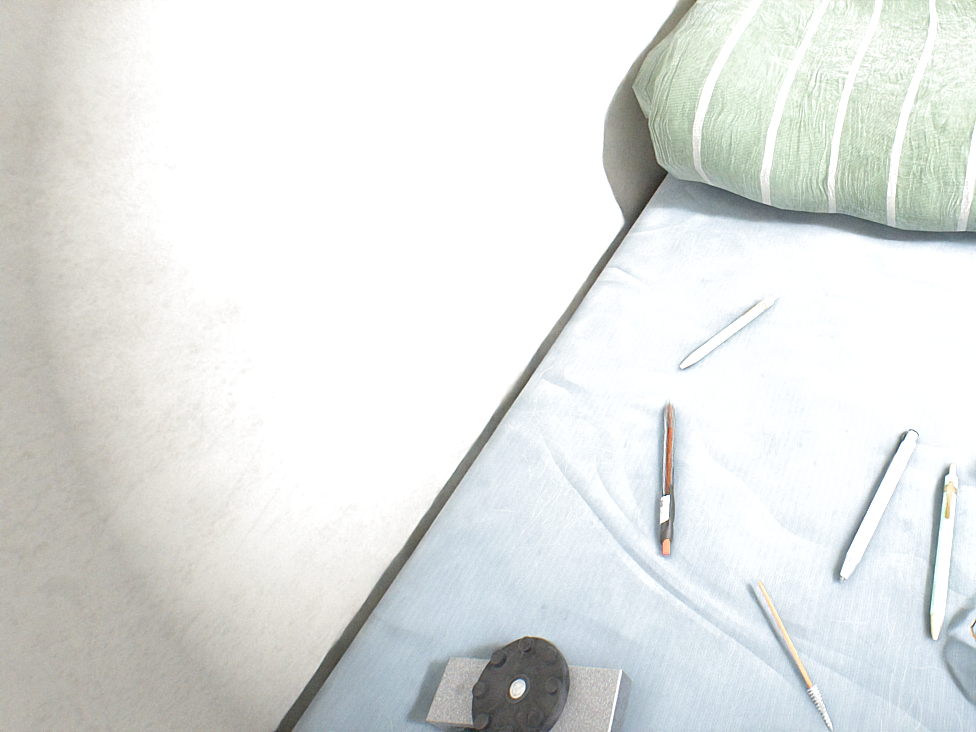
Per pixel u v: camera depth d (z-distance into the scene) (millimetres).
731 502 548
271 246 451
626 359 673
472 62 607
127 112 367
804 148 738
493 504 566
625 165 894
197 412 419
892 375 625
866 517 516
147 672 410
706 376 647
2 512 337
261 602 476
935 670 443
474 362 658
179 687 429
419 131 559
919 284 708
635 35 877
